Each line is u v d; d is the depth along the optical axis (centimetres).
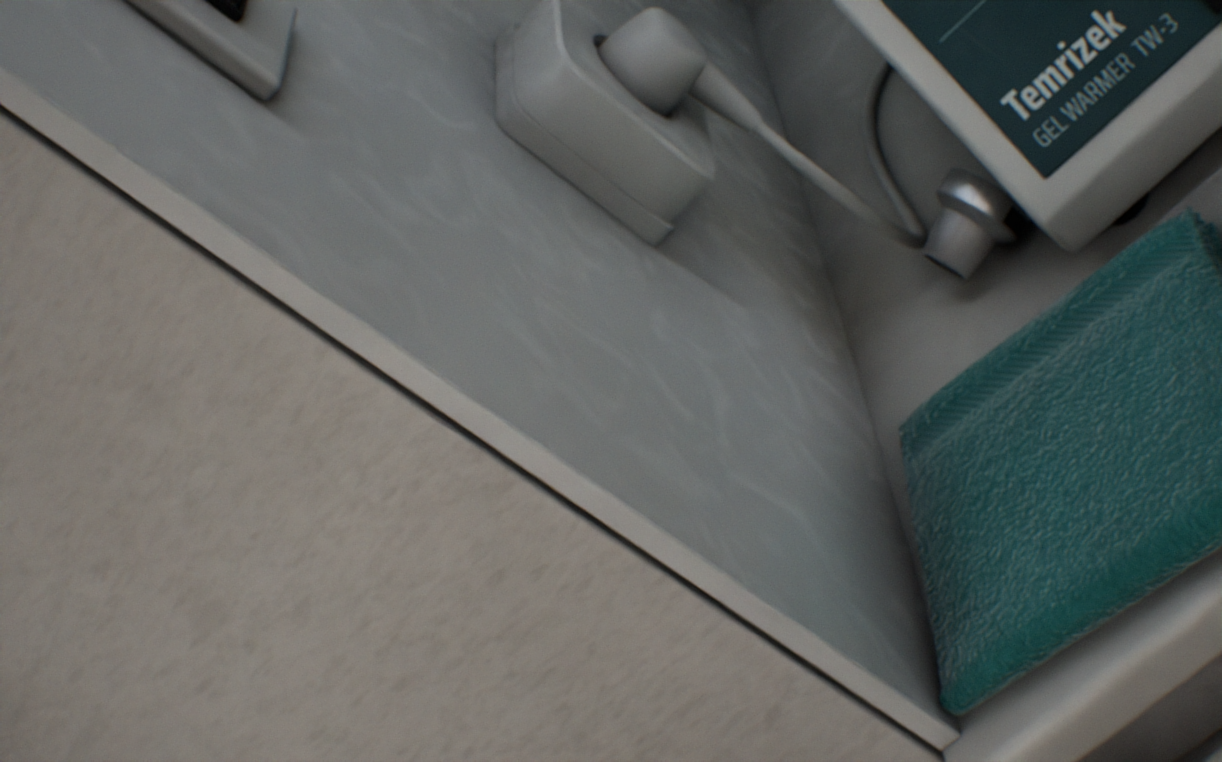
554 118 66.9
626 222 69.5
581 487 53.7
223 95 53.0
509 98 67.4
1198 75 64.5
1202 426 57.0
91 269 48.6
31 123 46.1
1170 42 64.4
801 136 95.0
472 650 57.0
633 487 55.3
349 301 50.3
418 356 51.1
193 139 49.9
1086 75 65.6
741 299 73.7
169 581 54.7
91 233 48.0
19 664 56.3
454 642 56.8
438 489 53.4
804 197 90.6
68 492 52.7
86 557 54.0
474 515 54.0
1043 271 71.9
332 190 54.0
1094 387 62.2
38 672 56.5
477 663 57.3
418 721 58.6
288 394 51.3
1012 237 73.2
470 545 54.7
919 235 77.3
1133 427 59.5
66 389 50.7
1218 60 64.2
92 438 51.7
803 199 90.2
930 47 67.1
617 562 55.4
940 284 77.1
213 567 54.5
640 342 63.2
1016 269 73.4
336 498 53.4
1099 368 62.6
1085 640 58.6
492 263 58.8
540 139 67.3
